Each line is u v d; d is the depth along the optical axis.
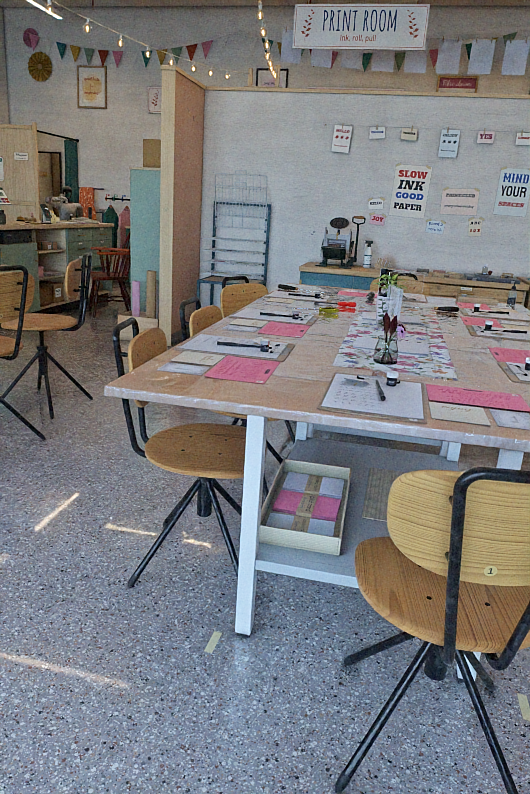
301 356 1.827
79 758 1.304
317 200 5.263
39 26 8.237
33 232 5.678
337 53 7.483
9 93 8.600
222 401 1.357
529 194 4.879
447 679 1.600
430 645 1.298
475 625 1.155
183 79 4.696
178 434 2.005
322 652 1.670
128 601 1.831
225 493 2.026
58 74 8.368
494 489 0.977
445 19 7.162
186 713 1.440
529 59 7.089
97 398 3.683
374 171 5.092
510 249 5.031
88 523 2.257
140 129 8.336
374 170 5.090
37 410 3.410
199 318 2.349
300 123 5.113
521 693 1.567
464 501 0.936
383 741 1.397
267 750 1.354
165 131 4.647
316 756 1.347
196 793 1.243
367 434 2.678
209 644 1.673
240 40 7.728
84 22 8.090
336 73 7.591
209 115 5.259
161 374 1.537
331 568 1.608
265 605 1.855
